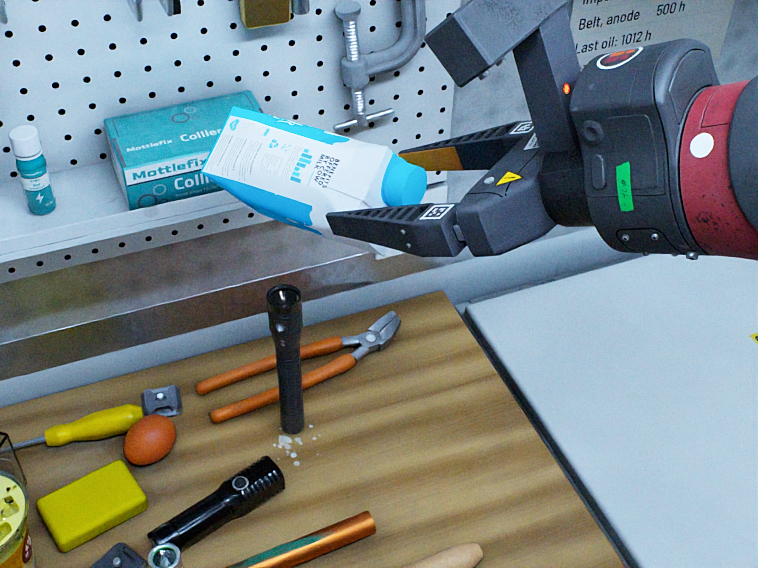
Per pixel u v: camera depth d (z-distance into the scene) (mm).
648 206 454
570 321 1125
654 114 435
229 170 659
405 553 884
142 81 805
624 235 475
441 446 977
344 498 928
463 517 914
